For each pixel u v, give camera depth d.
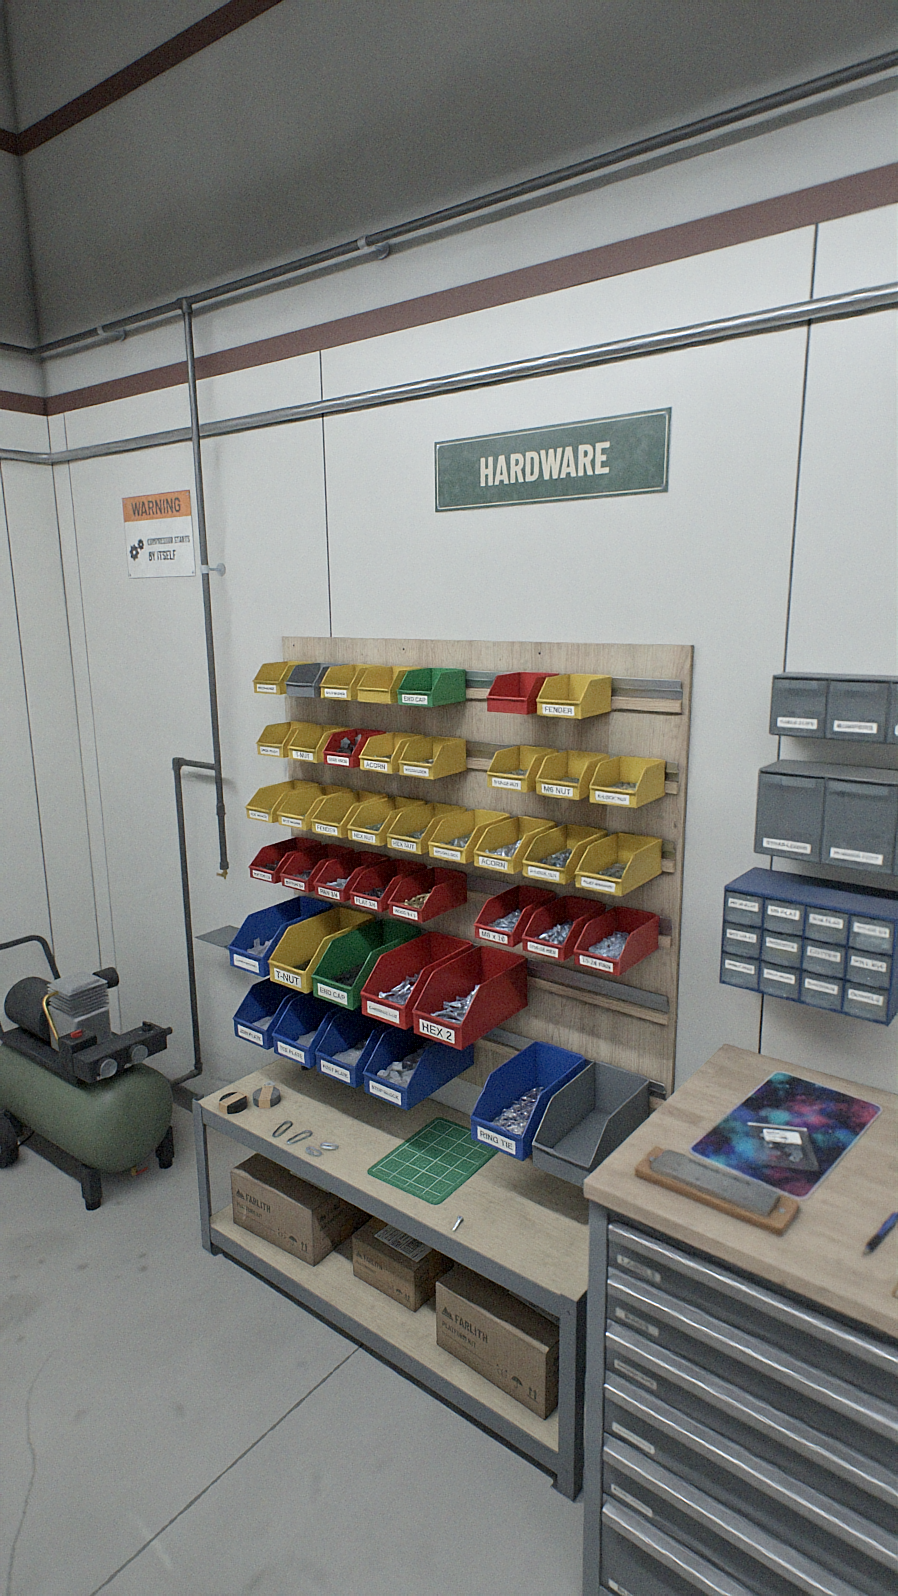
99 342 2.920
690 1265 1.409
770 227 1.649
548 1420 1.985
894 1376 1.264
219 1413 2.118
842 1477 1.340
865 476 1.621
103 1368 2.247
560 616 2.047
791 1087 1.784
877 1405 1.283
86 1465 2.001
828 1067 1.844
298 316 2.384
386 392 2.198
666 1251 1.435
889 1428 1.256
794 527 1.709
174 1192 2.900
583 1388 1.876
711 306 1.734
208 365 2.618
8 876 3.251
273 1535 1.846
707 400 1.767
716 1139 1.616
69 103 2.797
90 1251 2.646
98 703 3.275
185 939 3.190
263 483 2.563
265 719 2.730
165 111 2.557
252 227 2.430
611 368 1.876
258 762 2.784
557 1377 2.002
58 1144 2.875
